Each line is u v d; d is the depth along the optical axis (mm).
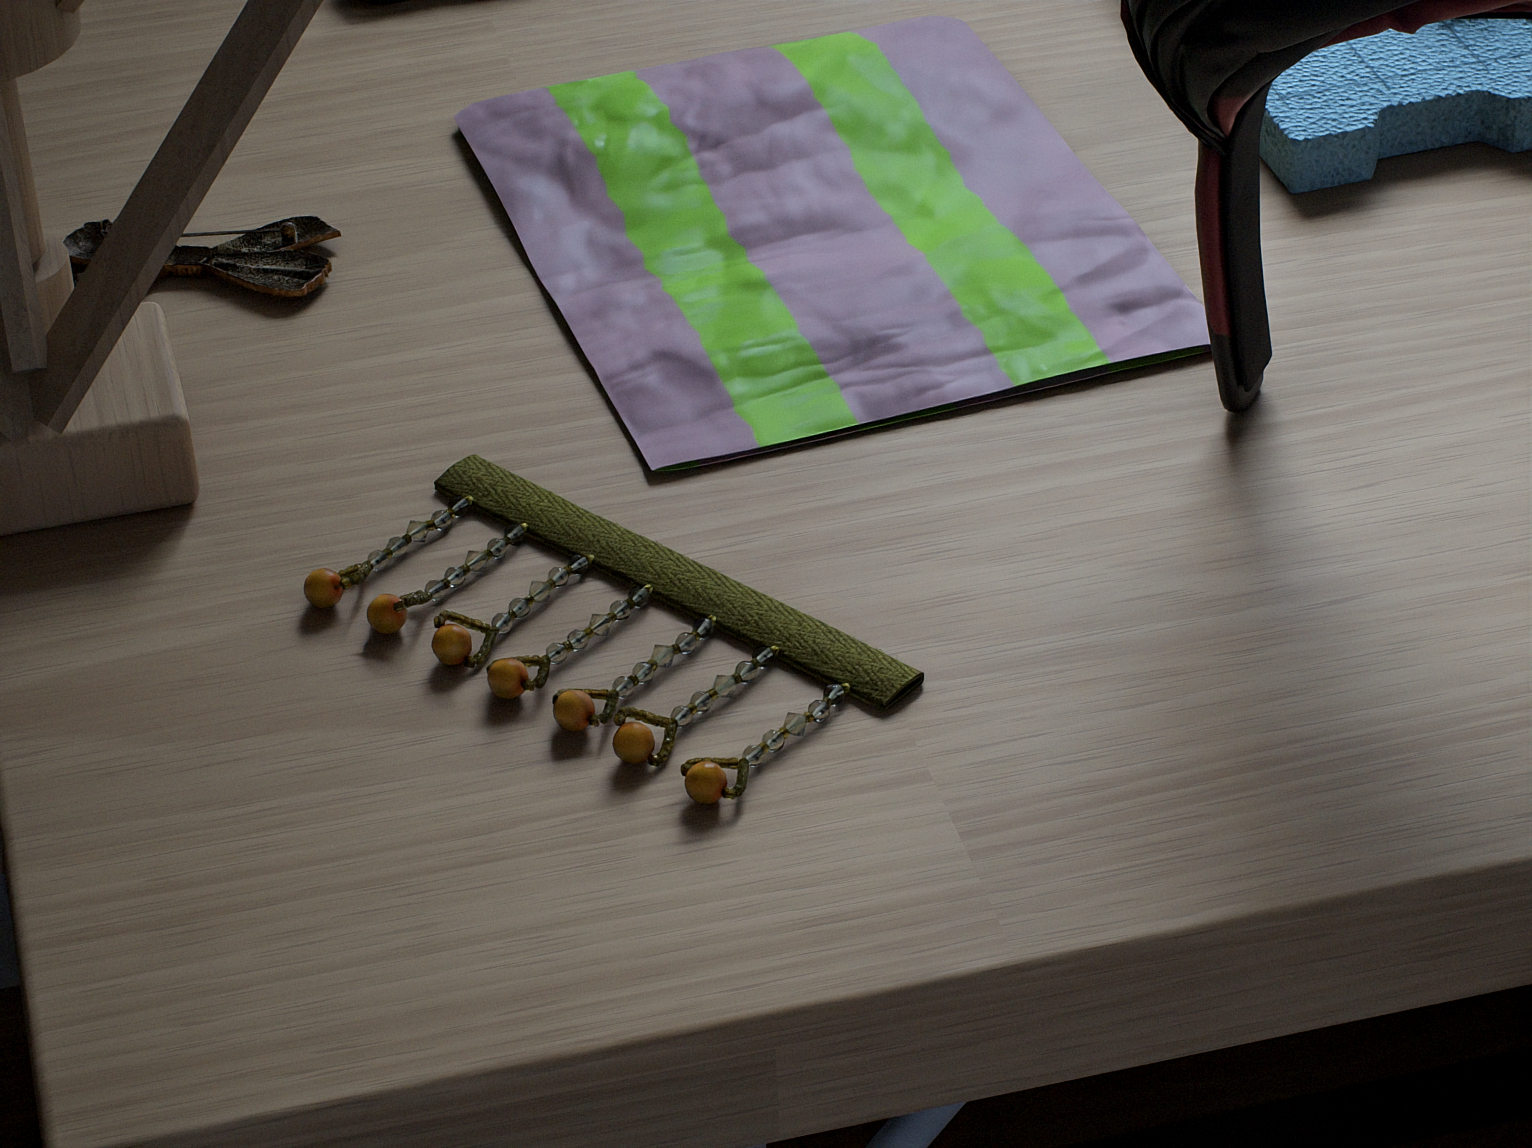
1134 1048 682
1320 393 808
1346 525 769
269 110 929
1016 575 759
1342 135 871
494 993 664
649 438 801
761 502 784
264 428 814
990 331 826
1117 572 759
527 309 849
